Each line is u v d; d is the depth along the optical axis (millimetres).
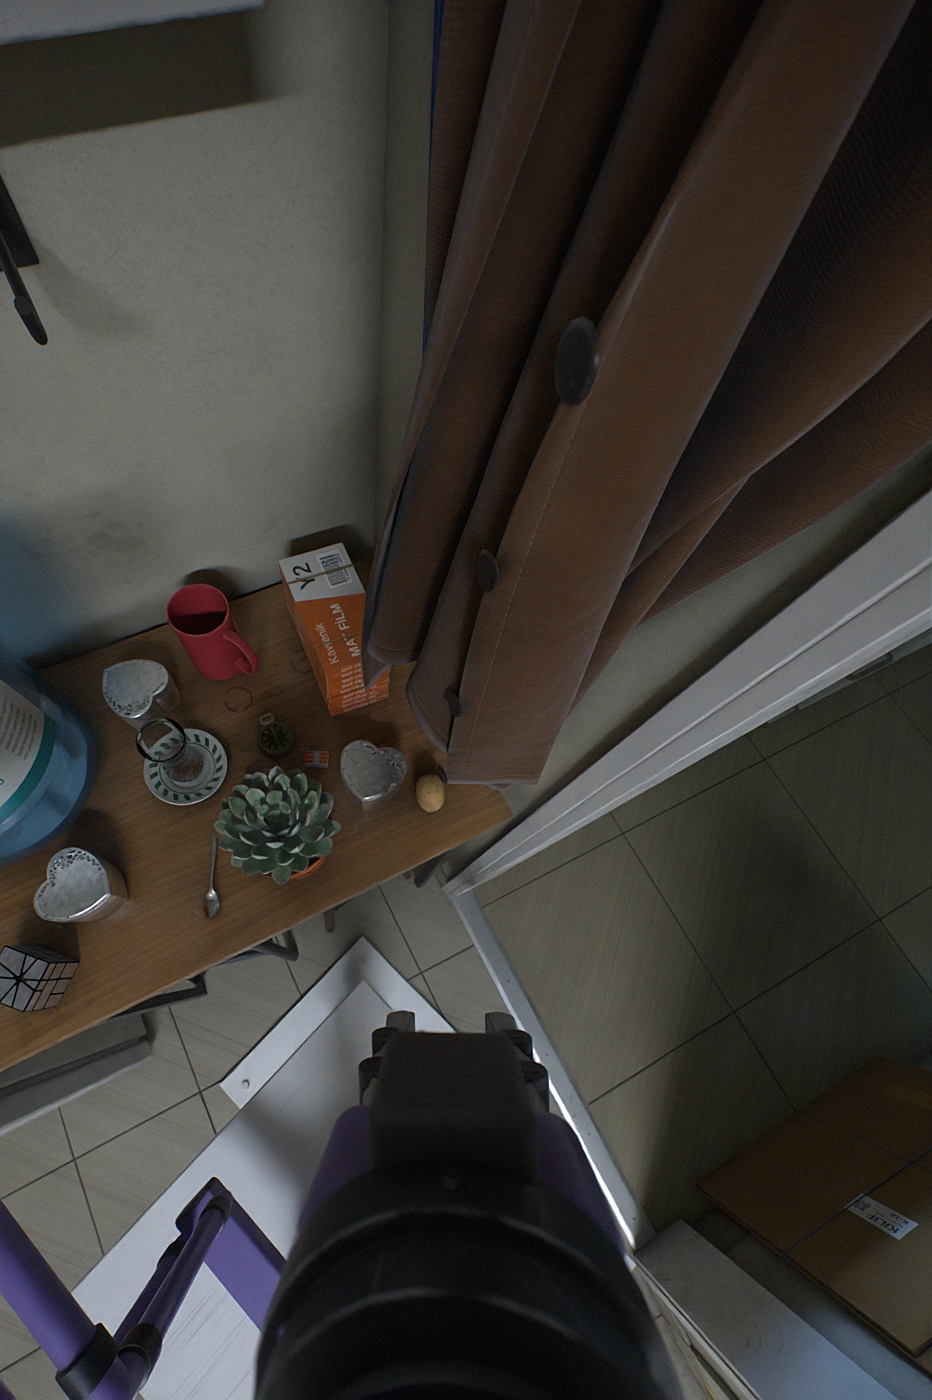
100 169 333
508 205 150
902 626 218
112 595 628
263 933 590
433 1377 58
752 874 1438
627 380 146
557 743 524
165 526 579
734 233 118
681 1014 1320
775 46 94
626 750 414
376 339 504
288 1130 504
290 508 635
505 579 213
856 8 92
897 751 1581
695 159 95
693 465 190
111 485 512
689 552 233
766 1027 1325
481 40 141
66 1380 218
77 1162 1142
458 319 163
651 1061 1284
